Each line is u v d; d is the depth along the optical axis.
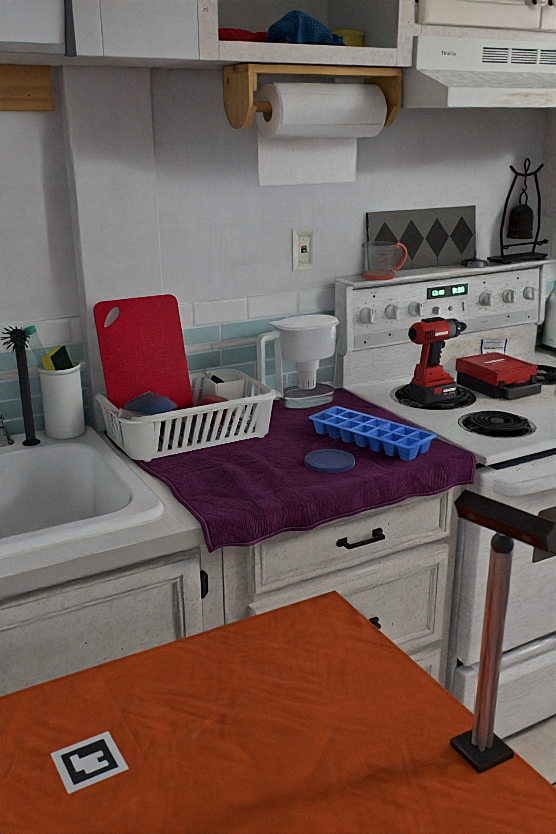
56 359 1.820
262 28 1.930
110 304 1.896
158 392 1.958
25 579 1.373
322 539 1.716
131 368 1.924
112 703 1.174
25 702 1.177
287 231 2.135
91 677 1.229
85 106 1.747
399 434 1.830
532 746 2.229
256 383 1.987
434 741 1.101
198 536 1.519
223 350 2.139
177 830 0.965
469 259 2.370
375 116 1.822
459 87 1.724
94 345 1.919
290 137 1.782
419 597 1.922
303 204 2.134
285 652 1.284
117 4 1.456
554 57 1.966
